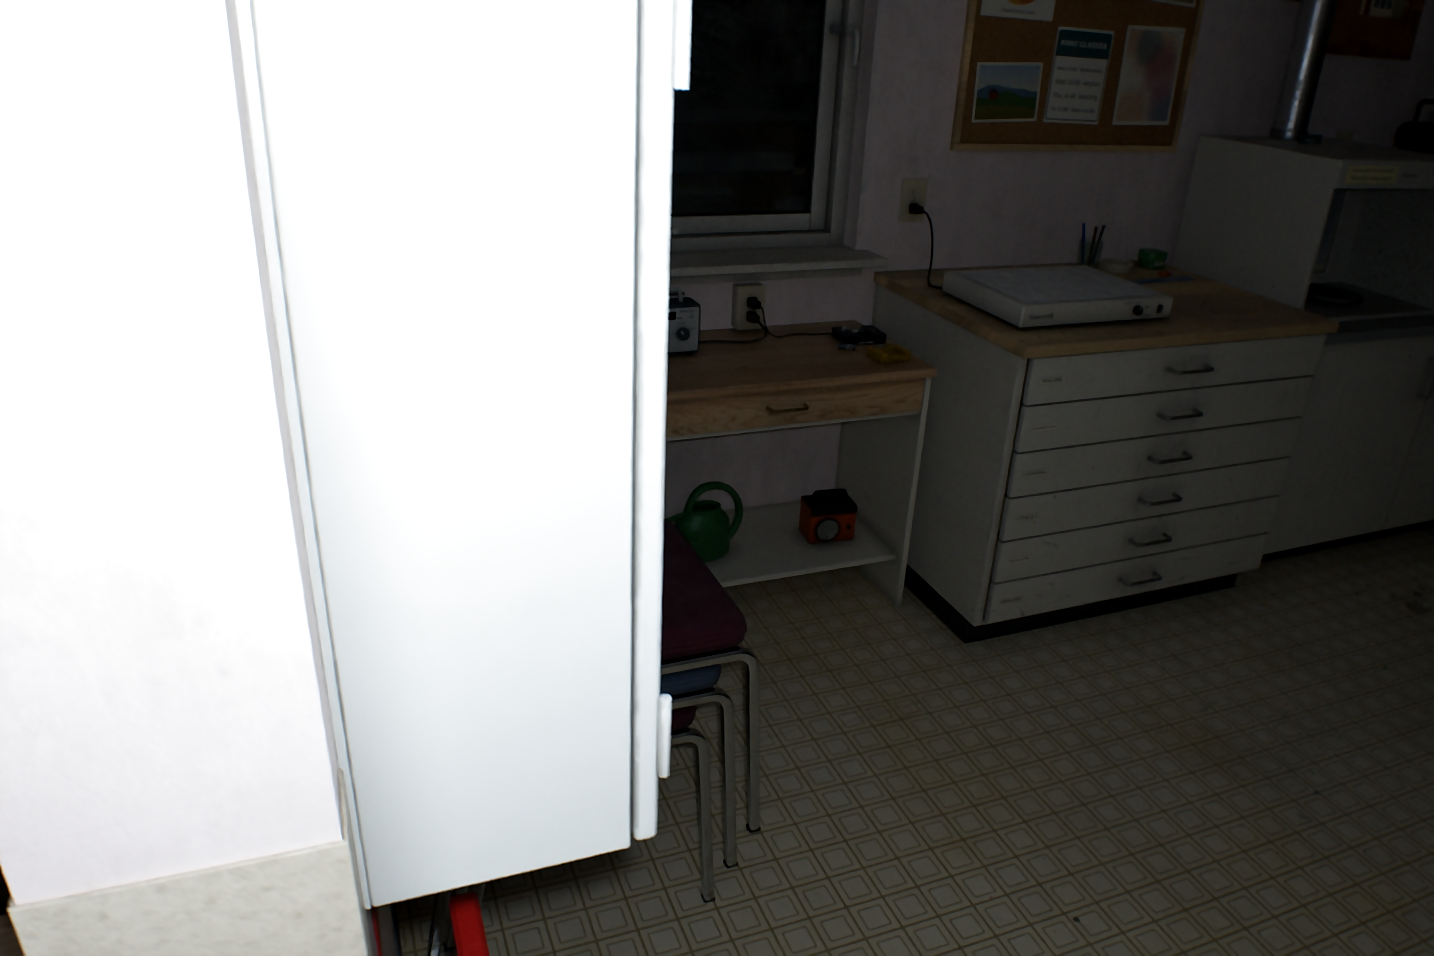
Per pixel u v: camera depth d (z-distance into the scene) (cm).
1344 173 267.5
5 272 29.0
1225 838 211.0
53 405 30.9
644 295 42.6
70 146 28.4
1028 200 302.6
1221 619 291.1
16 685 33.9
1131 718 247.5
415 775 47.9
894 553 286.4
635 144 39.9
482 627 46.0
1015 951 183.3
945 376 265.5
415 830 49.1
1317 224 275.2
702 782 177.9
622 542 46.8
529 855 52.4
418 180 37.4
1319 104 328.8
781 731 238.1
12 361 30.0
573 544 45.9
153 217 29.9
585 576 46.8
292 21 33.8
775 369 252.8
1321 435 296.7
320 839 40.8
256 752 38.2
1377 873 202.7
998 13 273.3
